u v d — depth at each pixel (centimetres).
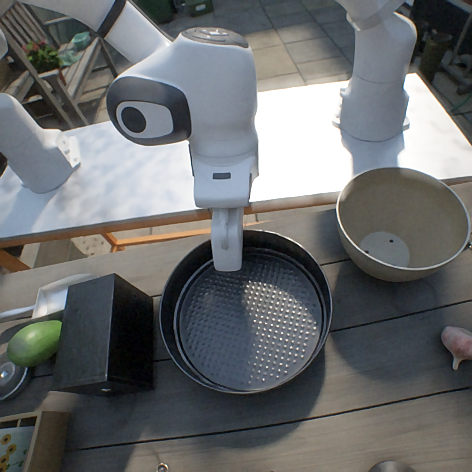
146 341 44.9
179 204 66.0
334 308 46.7
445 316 43.0
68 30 305.5
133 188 71.4
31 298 56.5
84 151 84.0
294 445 37.2
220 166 36.2
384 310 45.2
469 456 33.9
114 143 83.4
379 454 35.2
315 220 56.4
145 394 43.6
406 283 46.9
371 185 48.1
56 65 200.5
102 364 35.3
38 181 74.4
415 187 46.3
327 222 55.7
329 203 64.9
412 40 51.3
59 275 58.5
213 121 32.4
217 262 40.0
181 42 28.4
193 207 64.9
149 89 30.6
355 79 61.0
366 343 43.0
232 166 36.2
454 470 33.4
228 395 42.0
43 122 191.4
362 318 45.1
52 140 74.2
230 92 30.4
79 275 55.1
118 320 39.9
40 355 44.0
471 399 36.8
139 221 67.6
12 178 83.2
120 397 43.8
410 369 39.9
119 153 80.3
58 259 138.5
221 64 28.6
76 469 39.2
